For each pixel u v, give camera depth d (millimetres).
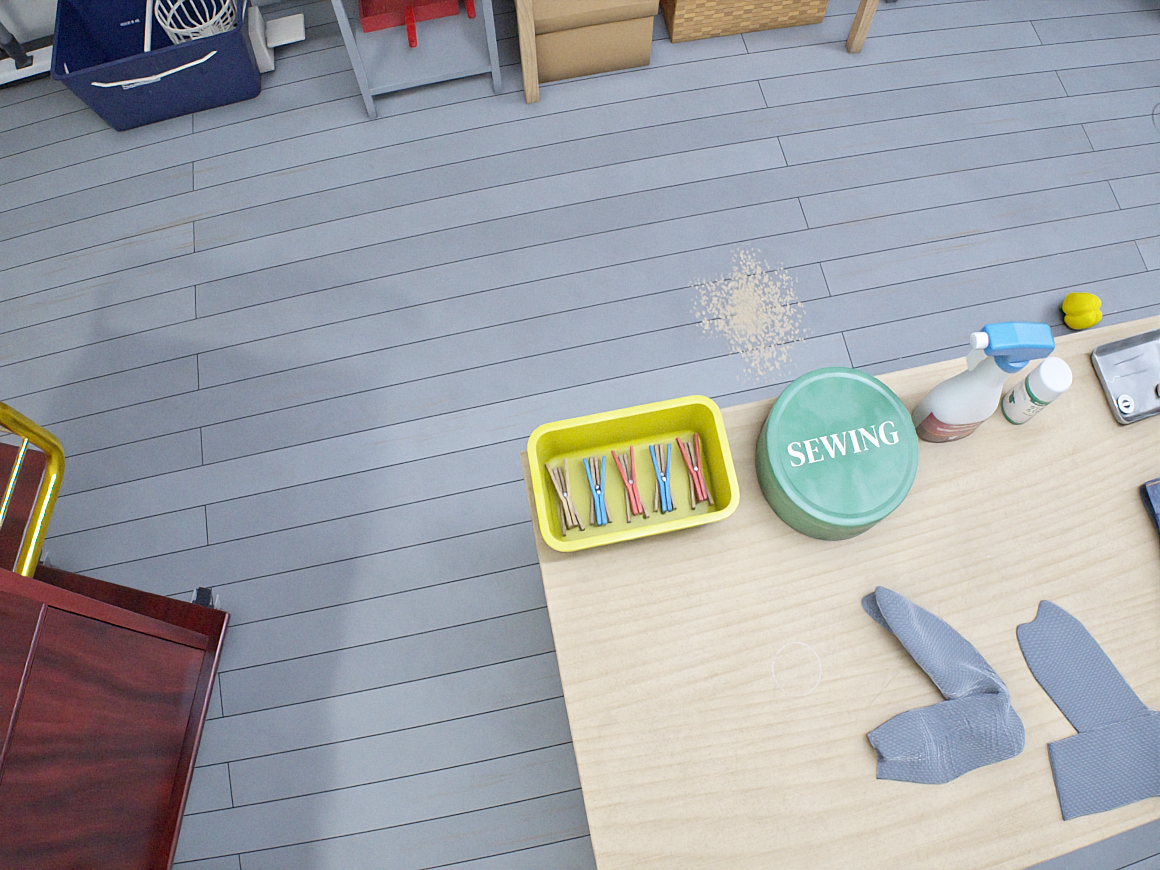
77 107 2124
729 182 2032
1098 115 2112
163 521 1779
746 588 939
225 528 1775
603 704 902
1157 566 942
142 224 2007
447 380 1877
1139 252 1984
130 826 1333
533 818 1602
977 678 884
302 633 1709
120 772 1287
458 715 1662
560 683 1681
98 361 1895
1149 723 873
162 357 1897
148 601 1580
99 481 1806
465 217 2002
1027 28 2201
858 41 2120
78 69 1952
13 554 1042
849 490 900
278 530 1775
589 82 2124
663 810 868
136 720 1324
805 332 1911
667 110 2097
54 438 1053
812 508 893
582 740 890
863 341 1905
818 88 2122
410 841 1587
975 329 1915
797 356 1893
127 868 1332
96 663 1192
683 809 868
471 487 1803
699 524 891
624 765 882
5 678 986
